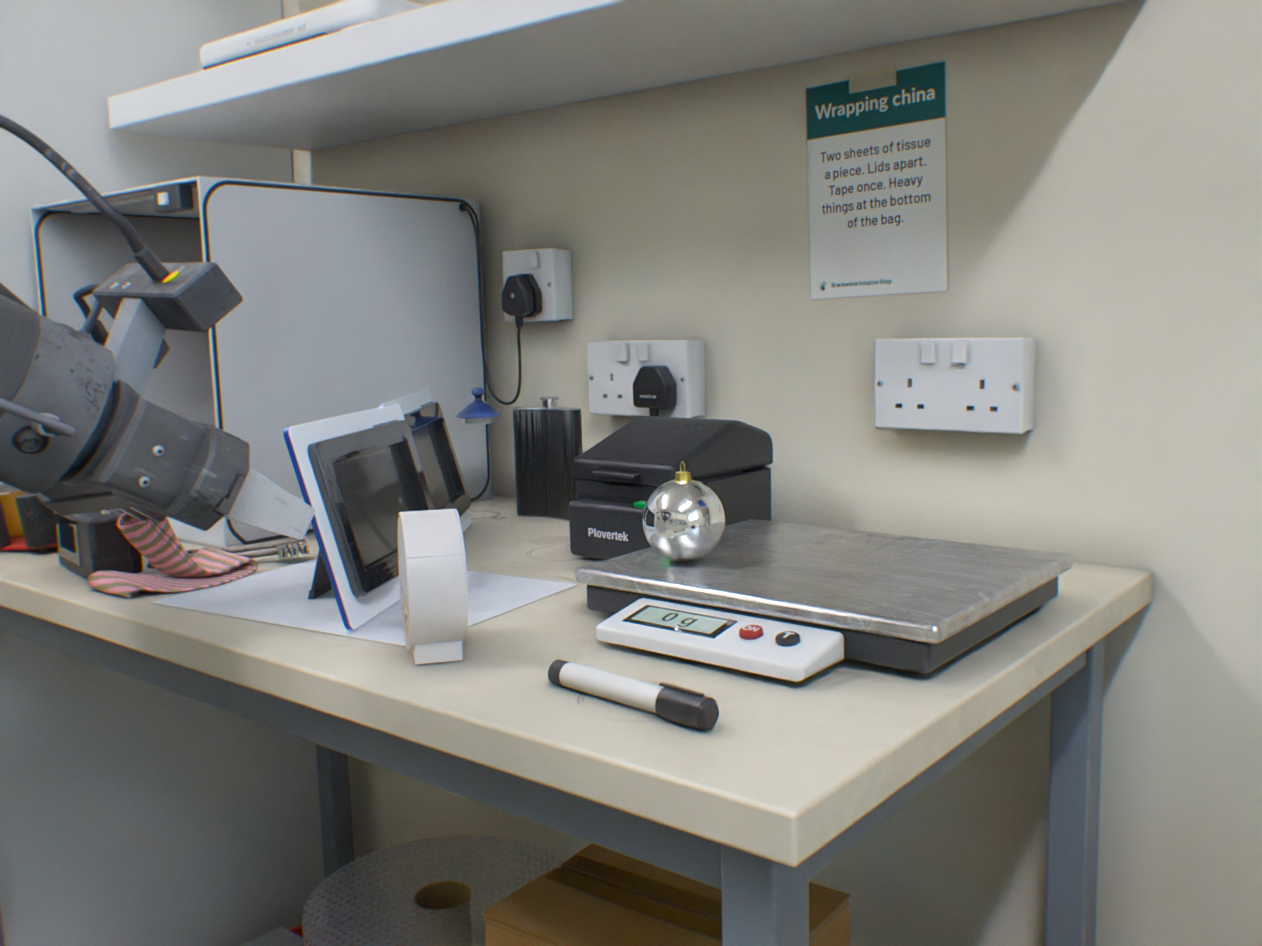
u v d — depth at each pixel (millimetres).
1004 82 1022
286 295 1217
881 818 683
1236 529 947
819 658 713
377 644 826
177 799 1620
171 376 1519
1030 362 1026
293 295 1224
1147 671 1007
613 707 681
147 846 1589
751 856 588
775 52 1102
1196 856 1000
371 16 1260
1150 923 1032
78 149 1453
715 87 1215
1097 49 970
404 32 1073
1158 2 936
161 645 895
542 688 719
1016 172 1026
